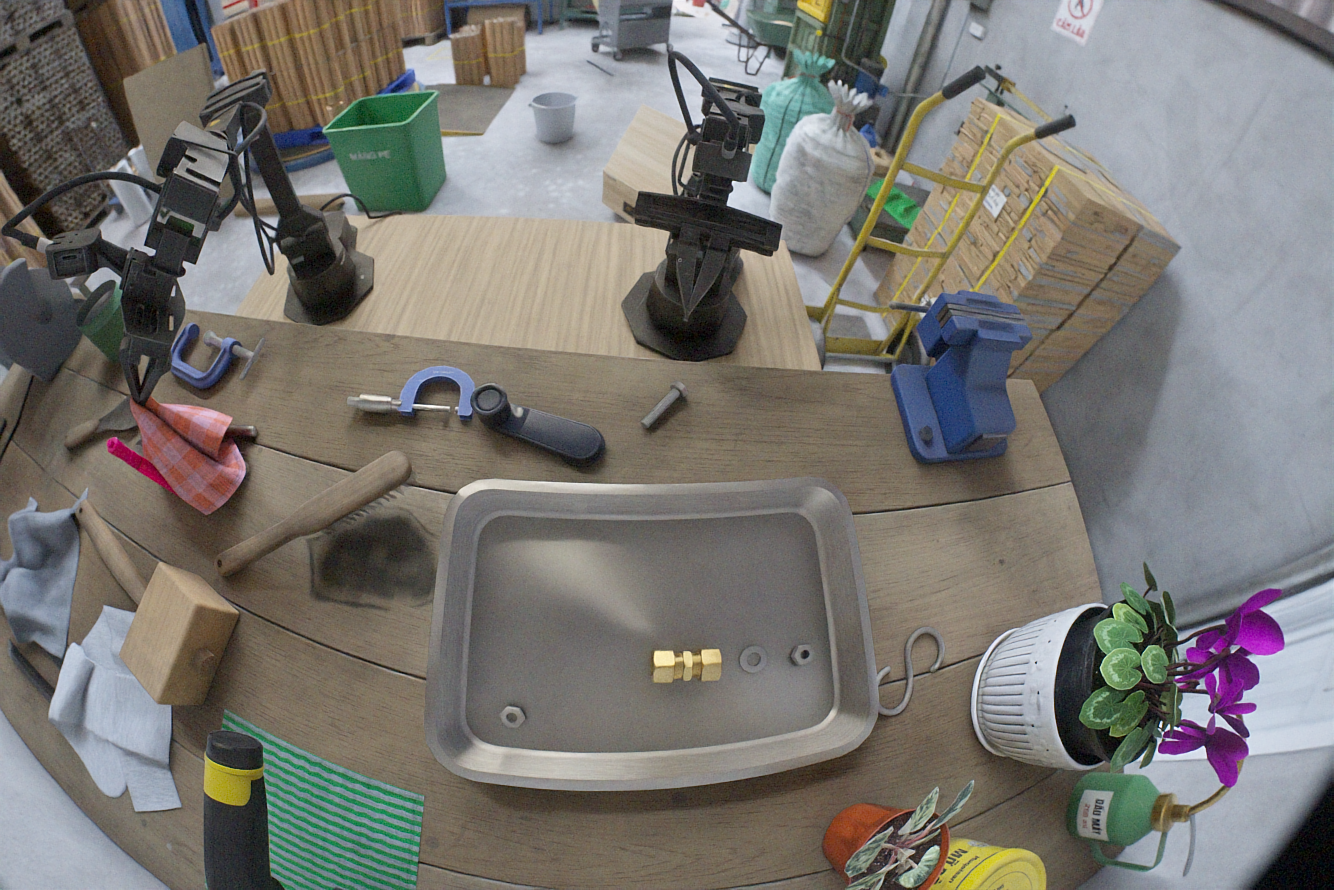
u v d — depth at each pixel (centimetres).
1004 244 98.0
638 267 82.6
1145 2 59.6
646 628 30.2
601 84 317.8
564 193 213.2
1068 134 121.6
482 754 21.4
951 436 38.9
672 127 166.0
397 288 76.4
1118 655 11.5
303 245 65.2
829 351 156.6
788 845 16.7
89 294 40.3
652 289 70.7
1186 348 68.1
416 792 18.9
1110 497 93.0
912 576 32.1
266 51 190.2
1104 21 83.3
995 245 101.5
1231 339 49.3
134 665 14.8
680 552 34.6
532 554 33.9
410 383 42.6
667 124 167.2
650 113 171.4
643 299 76.2
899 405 44.4
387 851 14.5
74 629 16.3
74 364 38.1
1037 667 17.4
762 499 35.8
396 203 196.7
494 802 19.4
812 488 35.1
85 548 22.7
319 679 23.6
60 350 33.5
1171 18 50.9
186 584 22.0
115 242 188.0
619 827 18.7
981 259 108.4
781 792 20.2
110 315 36.8
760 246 42.6
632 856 16.9
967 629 27.6
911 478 39.0
